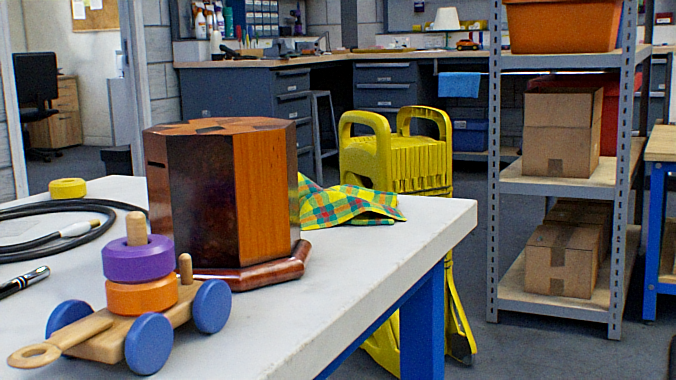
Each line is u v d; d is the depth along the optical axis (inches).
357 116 87.34
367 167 86.66
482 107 222.18
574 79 133.04
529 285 102.37
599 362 89.32
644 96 131.09
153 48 175.51
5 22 136.54
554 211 119.33
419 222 27.62
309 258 22.66
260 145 20.46
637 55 93.73
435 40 215.16
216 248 20.62
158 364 15.78
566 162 97.97
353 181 91.08
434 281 30.12
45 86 252.34
